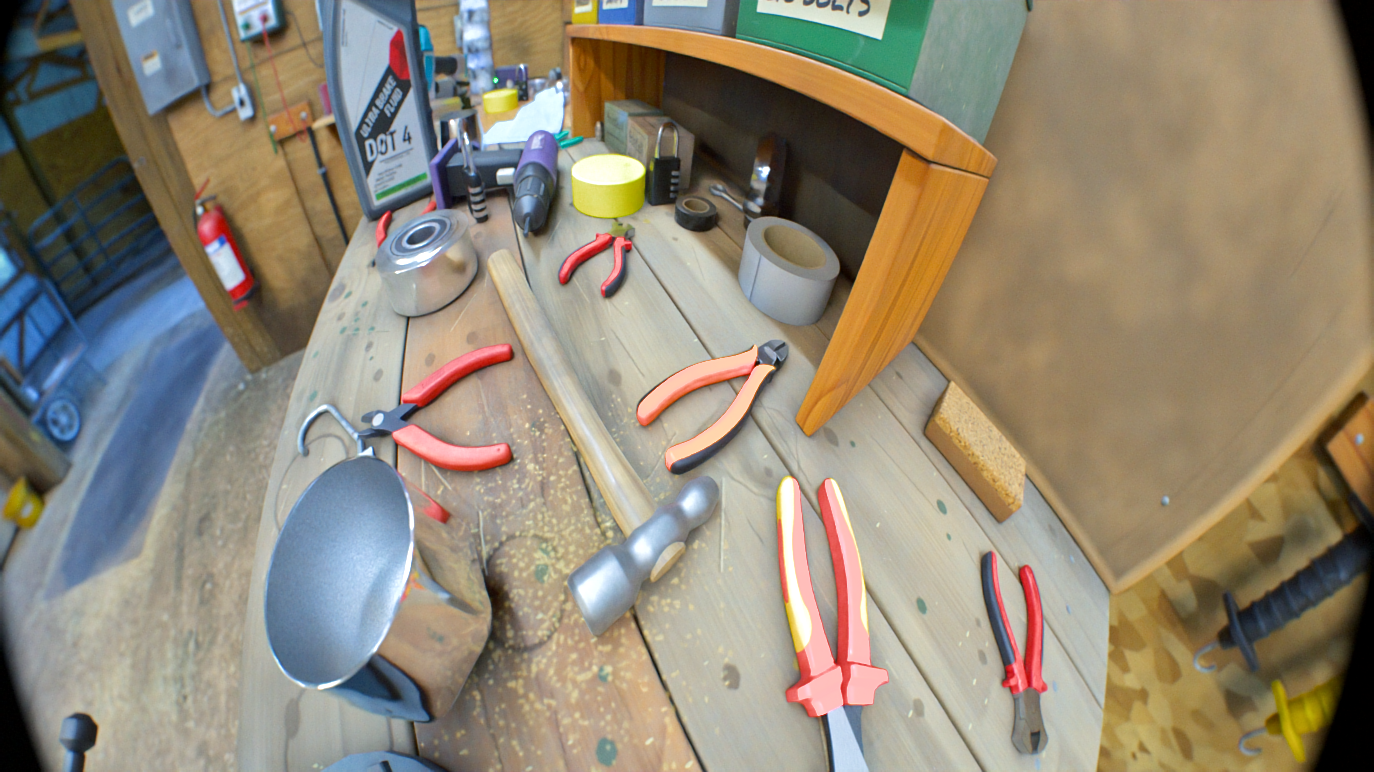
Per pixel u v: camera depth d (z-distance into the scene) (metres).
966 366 0.290
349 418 0.190
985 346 0.265
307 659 0.057
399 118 0.344
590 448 0.194
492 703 0.116
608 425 0.232
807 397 0.236
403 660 0.070
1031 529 0.199
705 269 0.376
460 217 0.302
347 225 1.141
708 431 0.222
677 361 0.280
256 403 0.935
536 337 0.241
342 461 0.090
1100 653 0.116
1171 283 0.094
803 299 0.314
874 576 0.179
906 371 0.315
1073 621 0.140
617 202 0.418
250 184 0.717
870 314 0.174
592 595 0.135
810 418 0.237
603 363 0.267
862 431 0.256
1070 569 0.169
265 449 0.833
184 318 1.046
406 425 0.188
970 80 0.146
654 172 0.436
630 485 0.182
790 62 0.169
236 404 0.884
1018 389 0.238
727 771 0.114
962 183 0.168
